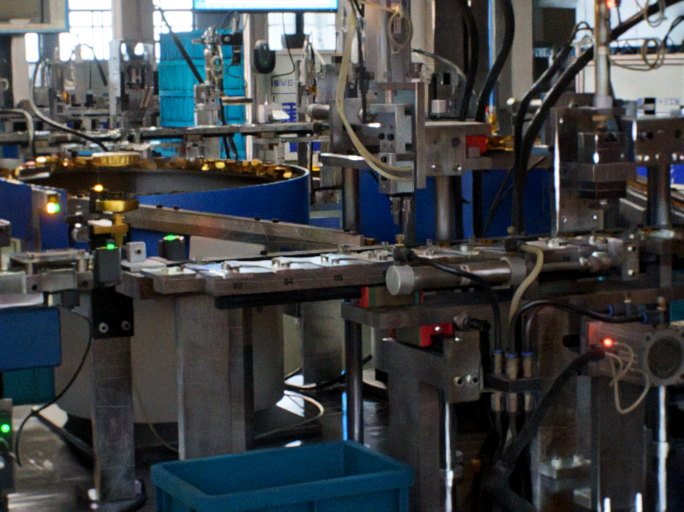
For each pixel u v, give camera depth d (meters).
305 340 2.252
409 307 1.539
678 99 5.634
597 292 1.615
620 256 1.618
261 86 5.714
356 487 1.455
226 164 2.153
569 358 1.762
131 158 1.555
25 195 1.849
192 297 1.568
